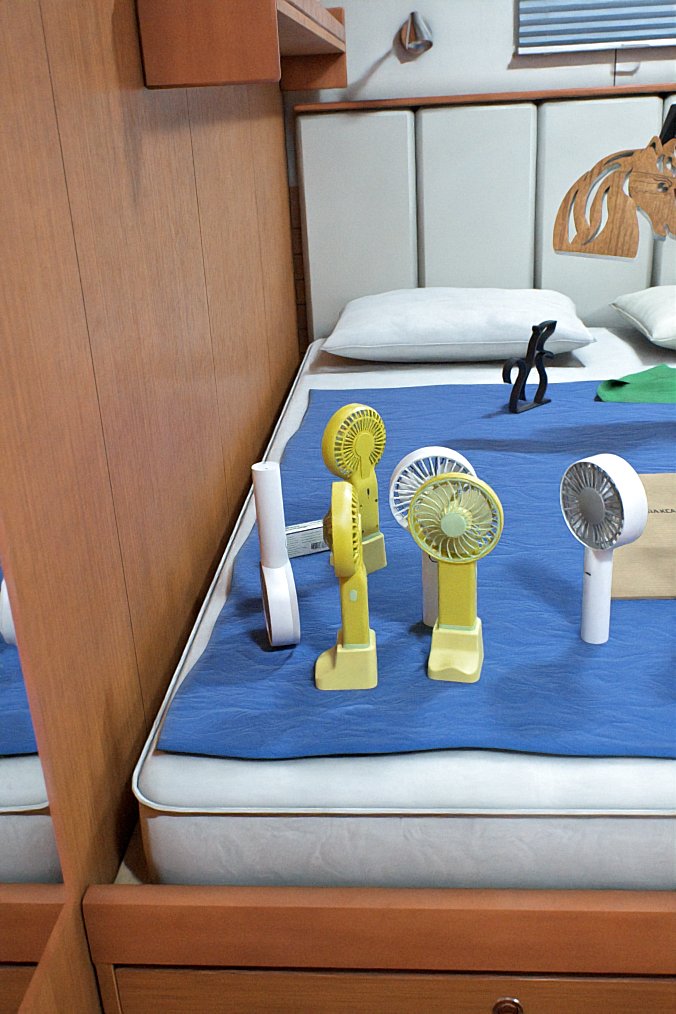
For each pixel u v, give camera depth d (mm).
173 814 944
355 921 923
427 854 936
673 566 1287
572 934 911
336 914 922
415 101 2471
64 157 944
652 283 2617
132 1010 990
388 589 1279
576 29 2419
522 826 918
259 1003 974
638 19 2410
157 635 1237
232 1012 981
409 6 2447
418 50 2360
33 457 853
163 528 1277
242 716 1030
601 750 946
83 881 954
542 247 2588
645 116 2450
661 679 1054
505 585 1272
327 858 946
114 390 1084
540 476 1621
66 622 923
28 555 838
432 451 1108
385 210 2579
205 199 1575
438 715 1013
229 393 1740
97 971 973
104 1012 995
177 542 1348
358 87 2525
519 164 2514
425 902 918
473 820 920
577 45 2425
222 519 1656
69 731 925
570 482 1094
